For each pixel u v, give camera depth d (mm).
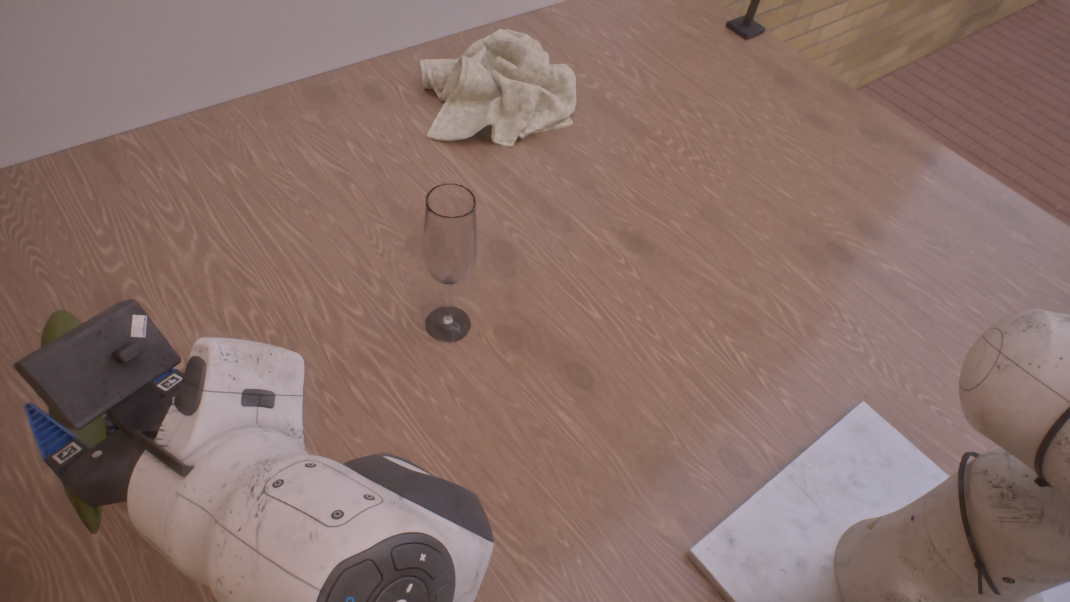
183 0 955
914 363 926
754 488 785
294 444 385
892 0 2669
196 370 375
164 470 359
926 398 892
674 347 897
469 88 1127
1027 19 3714
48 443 464
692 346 901
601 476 772
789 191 1121
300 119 1093
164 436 370
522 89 1103
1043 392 429
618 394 842
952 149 2868
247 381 387
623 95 1235
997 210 1153
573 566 707
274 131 1068
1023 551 522
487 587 684
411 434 777
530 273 947
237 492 329
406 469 386
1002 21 3664
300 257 918
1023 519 522
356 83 1168
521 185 1056
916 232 1094
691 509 760
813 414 856
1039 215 1158
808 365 903
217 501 335
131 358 377
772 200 1102
